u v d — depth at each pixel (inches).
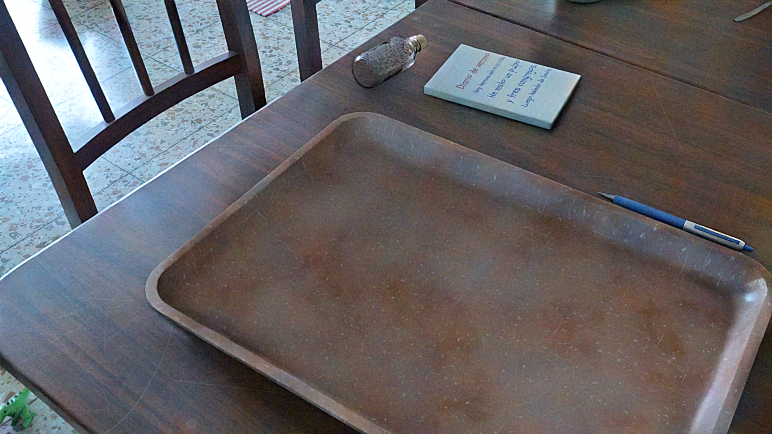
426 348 23.54
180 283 25.03
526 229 27.48
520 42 37.37
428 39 37.50
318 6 102.73
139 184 75.46
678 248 26.00
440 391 22.40
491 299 25.03
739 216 28.27
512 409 21.98
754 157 30.87
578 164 30.43
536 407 22.03
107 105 41.31
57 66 91.16
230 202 28.58
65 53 93.34
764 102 33.76
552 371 22.96
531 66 35.08
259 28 98.25
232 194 28.91
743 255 25.23
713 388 22.33
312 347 23.53
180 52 44.58
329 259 26.29
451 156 29.45
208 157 30.54
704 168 30.32
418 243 26.91
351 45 95.35
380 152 30.69
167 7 43.06
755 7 40.24
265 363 21.87
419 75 35.11
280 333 23.92
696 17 39.38
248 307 24.68
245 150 30.90
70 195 39.82
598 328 24.18
